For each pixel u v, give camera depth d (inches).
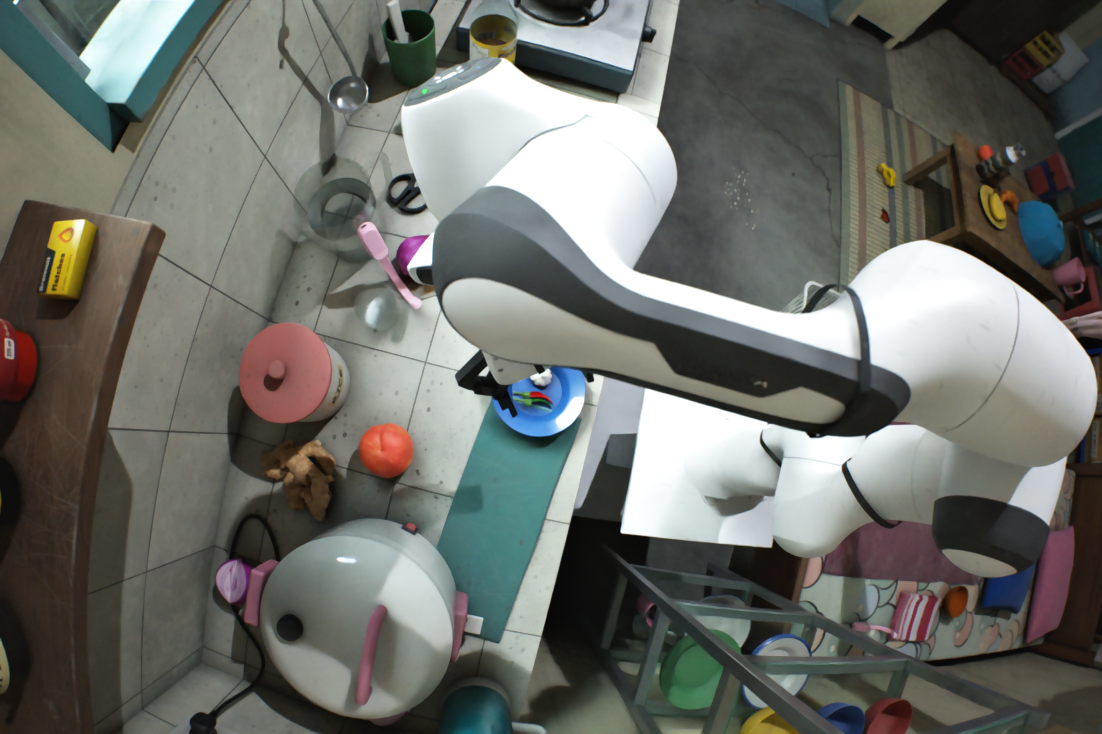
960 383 7.97
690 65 74.03
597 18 31.83
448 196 11.83
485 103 10.07
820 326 8.08
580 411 30.29
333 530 23.71
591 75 32.90
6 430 8.15
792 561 49.42
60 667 7.56
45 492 8.24
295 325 24.65
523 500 30.35
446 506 29.73
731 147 72.67
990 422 8.12
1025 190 64.76
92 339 8.96
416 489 29.60
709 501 36.20
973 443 8.90
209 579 26.60
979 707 37.23
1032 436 7.77
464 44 31.88
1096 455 72.83
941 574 51.68
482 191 9.09
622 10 32.44
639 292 8.43
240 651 26.32
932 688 45.17
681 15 75.72
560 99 10.31
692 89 73.26
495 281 8.38
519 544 29.94
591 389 31.94
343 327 30.16
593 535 61.94
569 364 9.85
